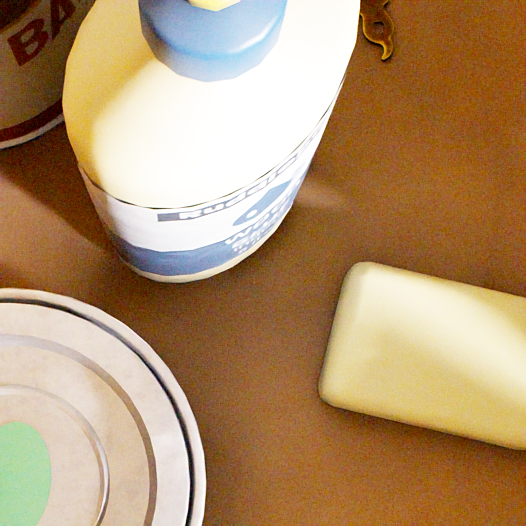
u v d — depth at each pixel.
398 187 0.324
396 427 0.324
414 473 0.324
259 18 0.175
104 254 0.327
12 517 0.230
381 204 0.324
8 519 0.230
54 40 0.275
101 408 0.230
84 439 0.230
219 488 0.326
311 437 0.325
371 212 0.324
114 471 0.230
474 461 0.323
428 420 0.307
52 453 0.230
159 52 0.184
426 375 0.306
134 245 0.268
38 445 0.230
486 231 0.323
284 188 0.254
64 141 0.328
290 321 0.325
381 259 0.324
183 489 0.224
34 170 0.328
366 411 0.311
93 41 0.200
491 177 0.323
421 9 0.324
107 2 0.201
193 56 0.178
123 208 0.226
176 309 0.326
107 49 0.197
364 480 0.324
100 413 0.230
